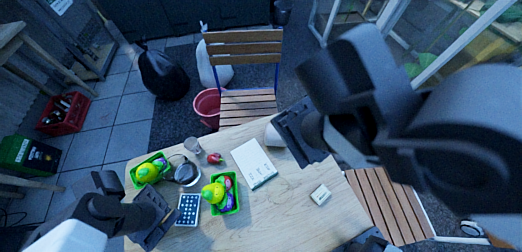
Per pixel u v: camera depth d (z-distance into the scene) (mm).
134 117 1479
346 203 457
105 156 1272
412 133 84
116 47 1986
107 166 1229
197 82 1718
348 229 422
